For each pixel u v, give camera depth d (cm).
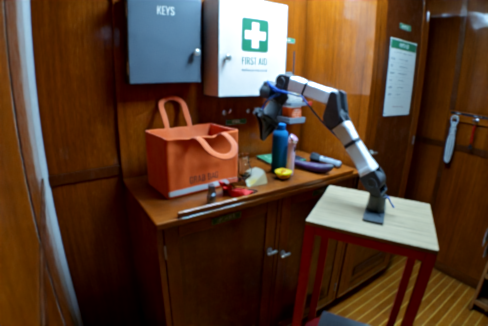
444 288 180.7
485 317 152.4
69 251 120.9
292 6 146.4
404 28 134.5
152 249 99.0
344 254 157.5
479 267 174.1
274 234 120.1
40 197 86.5
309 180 120.6
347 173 133.3
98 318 136.5
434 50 180.3
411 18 136.2
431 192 199.3
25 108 77.6
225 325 121.0
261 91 121.7
